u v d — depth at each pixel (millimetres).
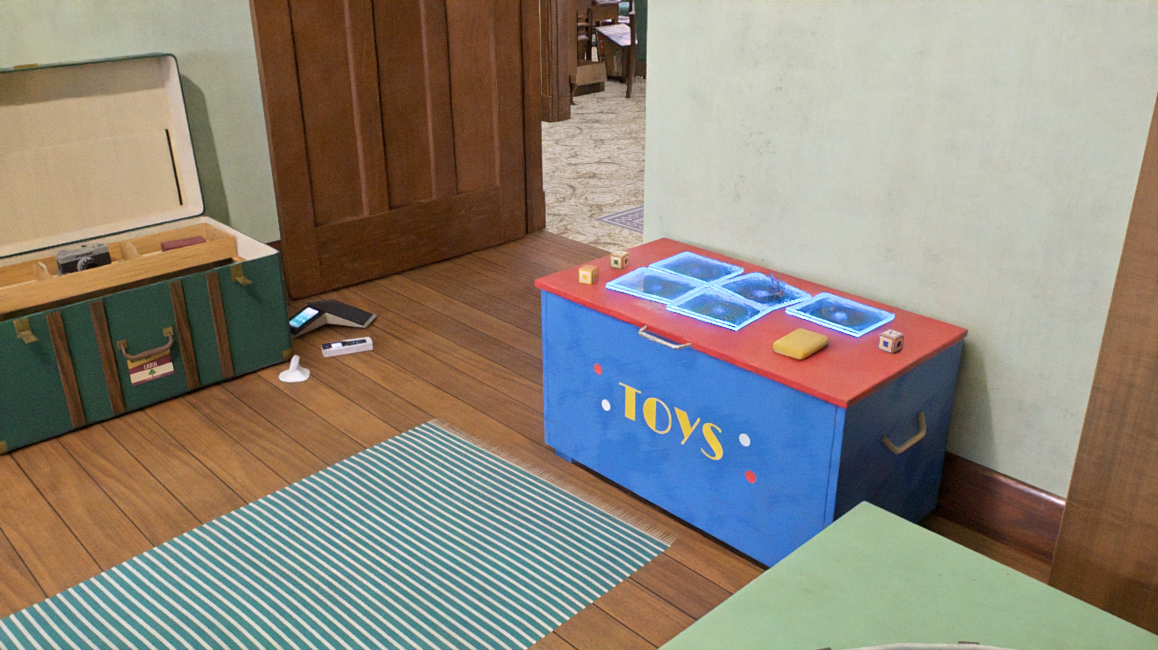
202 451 2417
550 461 2364
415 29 3329
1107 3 1642
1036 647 745
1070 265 1807
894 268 2078
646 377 2045
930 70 1899
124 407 2563
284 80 3061
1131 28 1626
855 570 832
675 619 1841
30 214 2841
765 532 1916
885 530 885
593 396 2193
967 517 2094
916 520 2061
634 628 1819
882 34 1951
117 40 2908
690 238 2483
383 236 3472
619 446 2175
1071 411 1883
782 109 2173
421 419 2560
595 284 2181
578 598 1893
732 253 2395
